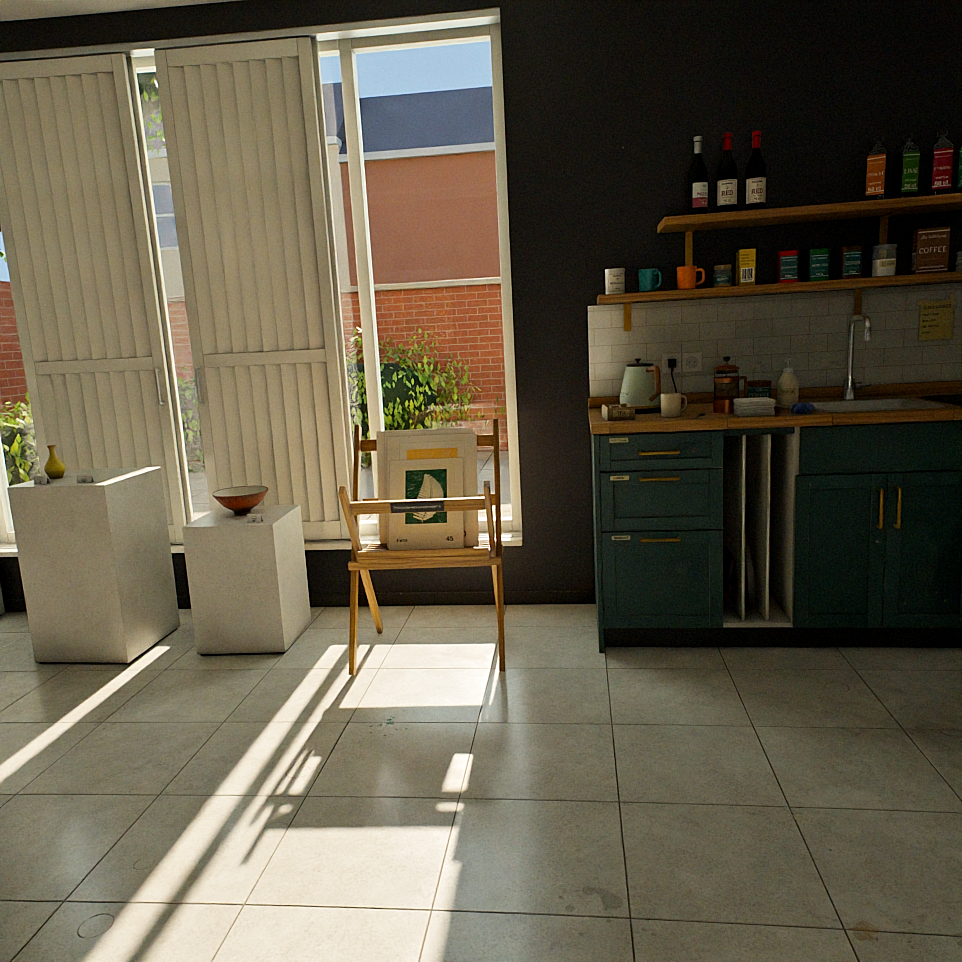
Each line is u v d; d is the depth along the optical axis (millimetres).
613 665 3131
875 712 2675
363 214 3761
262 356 3817
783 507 3216
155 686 3175
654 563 3163
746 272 3242
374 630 3638
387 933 1807
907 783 2274
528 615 3721
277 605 3372
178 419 3965
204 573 3372
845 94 3314
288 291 3743
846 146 3348
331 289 3721
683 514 3113
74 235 3811
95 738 2784
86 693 3150
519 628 3565
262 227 3719
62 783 2511
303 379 3822
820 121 3342
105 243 3823
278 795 2370
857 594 3093
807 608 3126
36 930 1891
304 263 3713
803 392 3526
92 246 3812
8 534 4284
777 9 3286
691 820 2149
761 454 3182
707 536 3111
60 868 2105
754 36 3313
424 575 3910
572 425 3691
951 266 3387
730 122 3381
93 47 3635
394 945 1771
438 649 3379
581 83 3419
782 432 3024
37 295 3909
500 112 3609
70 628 3407
